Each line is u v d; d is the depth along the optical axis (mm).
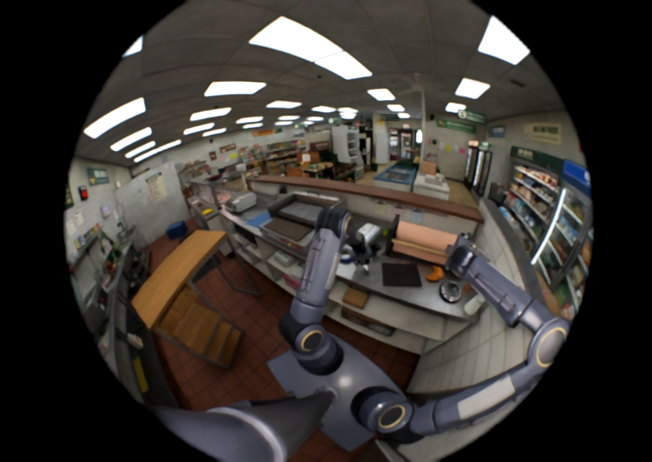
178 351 791
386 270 841
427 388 448
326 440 320
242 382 754
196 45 412
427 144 5484
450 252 393
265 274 1856
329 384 323
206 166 6560
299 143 4253
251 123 6499
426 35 591
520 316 82
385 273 822
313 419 65
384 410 163
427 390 430
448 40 505
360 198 1365
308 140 4089
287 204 1469
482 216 781
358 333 1253
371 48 1183
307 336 322
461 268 271
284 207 1403
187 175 5756
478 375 192
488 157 2868
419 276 764
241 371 855
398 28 626
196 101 1767
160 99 908
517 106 884
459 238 372
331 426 178
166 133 2488
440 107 3694
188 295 712
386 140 7259
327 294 392
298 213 1273
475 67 738
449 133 4639
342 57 1503
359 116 8632
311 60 1561
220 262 2205
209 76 1166
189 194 4612
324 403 140
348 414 217
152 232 2766
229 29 430
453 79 1441
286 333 336
